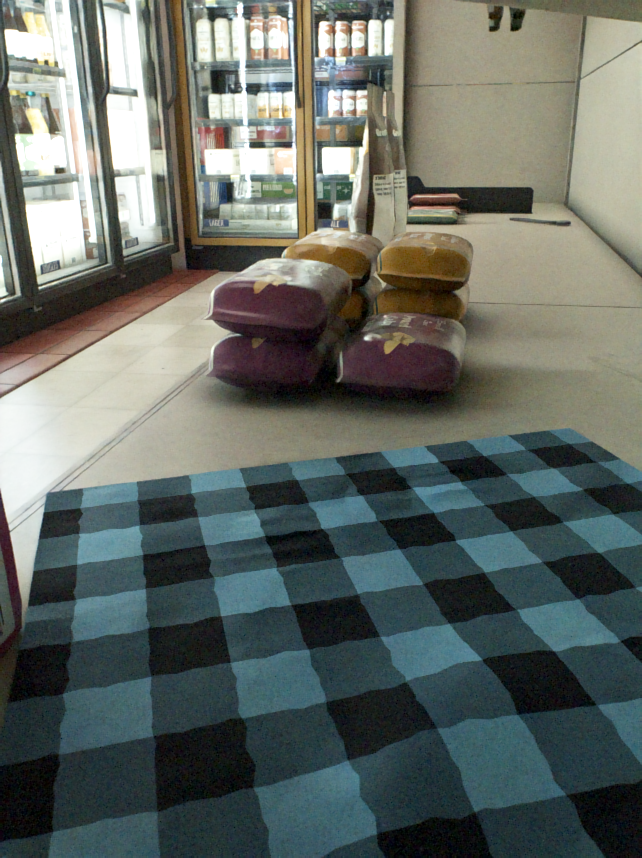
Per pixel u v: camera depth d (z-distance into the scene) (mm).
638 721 211
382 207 926
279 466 378
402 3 1759
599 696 219
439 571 285
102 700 222
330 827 177
